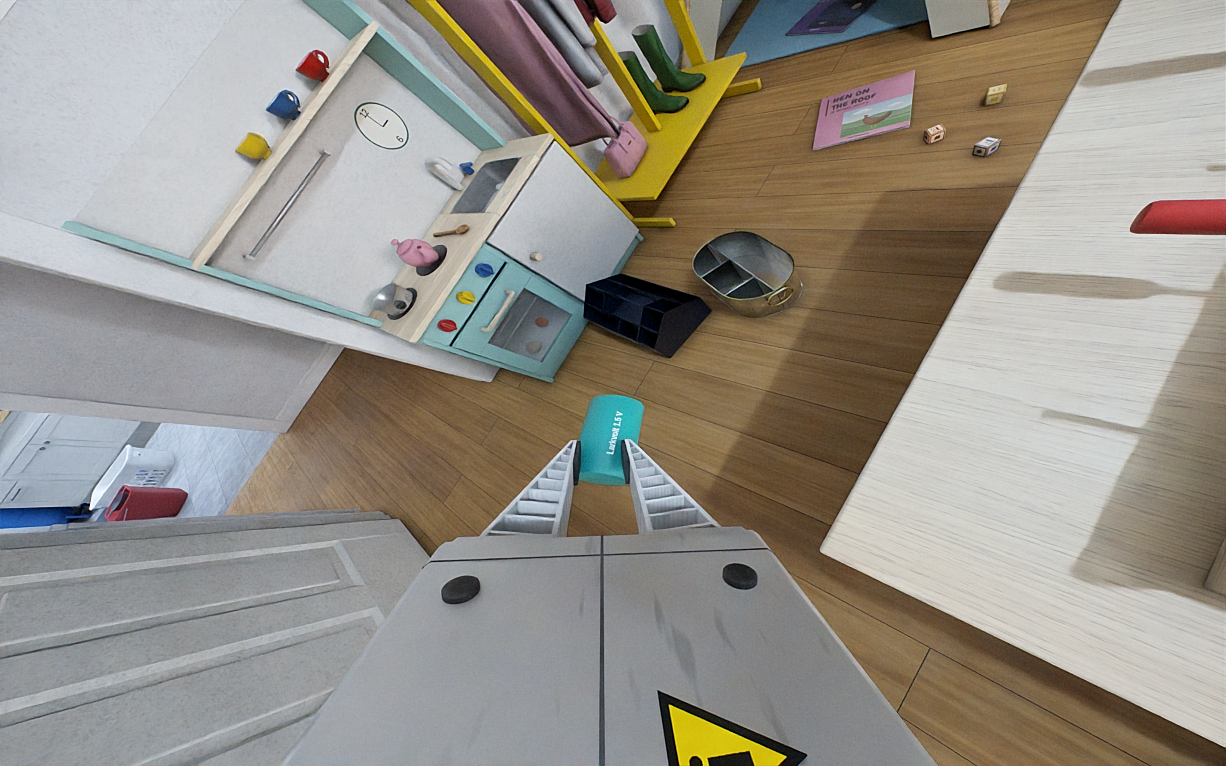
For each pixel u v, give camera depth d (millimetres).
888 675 662
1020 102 915
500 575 70
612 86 1409
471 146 1118
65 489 3668
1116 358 288
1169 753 505
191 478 2870
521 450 1295
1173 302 284
